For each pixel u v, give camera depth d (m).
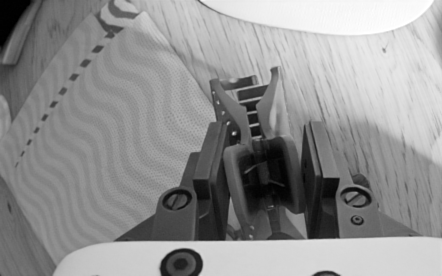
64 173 0.188
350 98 0.190
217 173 0.095
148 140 0.187
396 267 0.056
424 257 0.059
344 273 0.054
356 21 0.173
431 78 0.188
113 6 0.160
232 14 0.169
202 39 0.175
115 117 0.181
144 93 0.178
